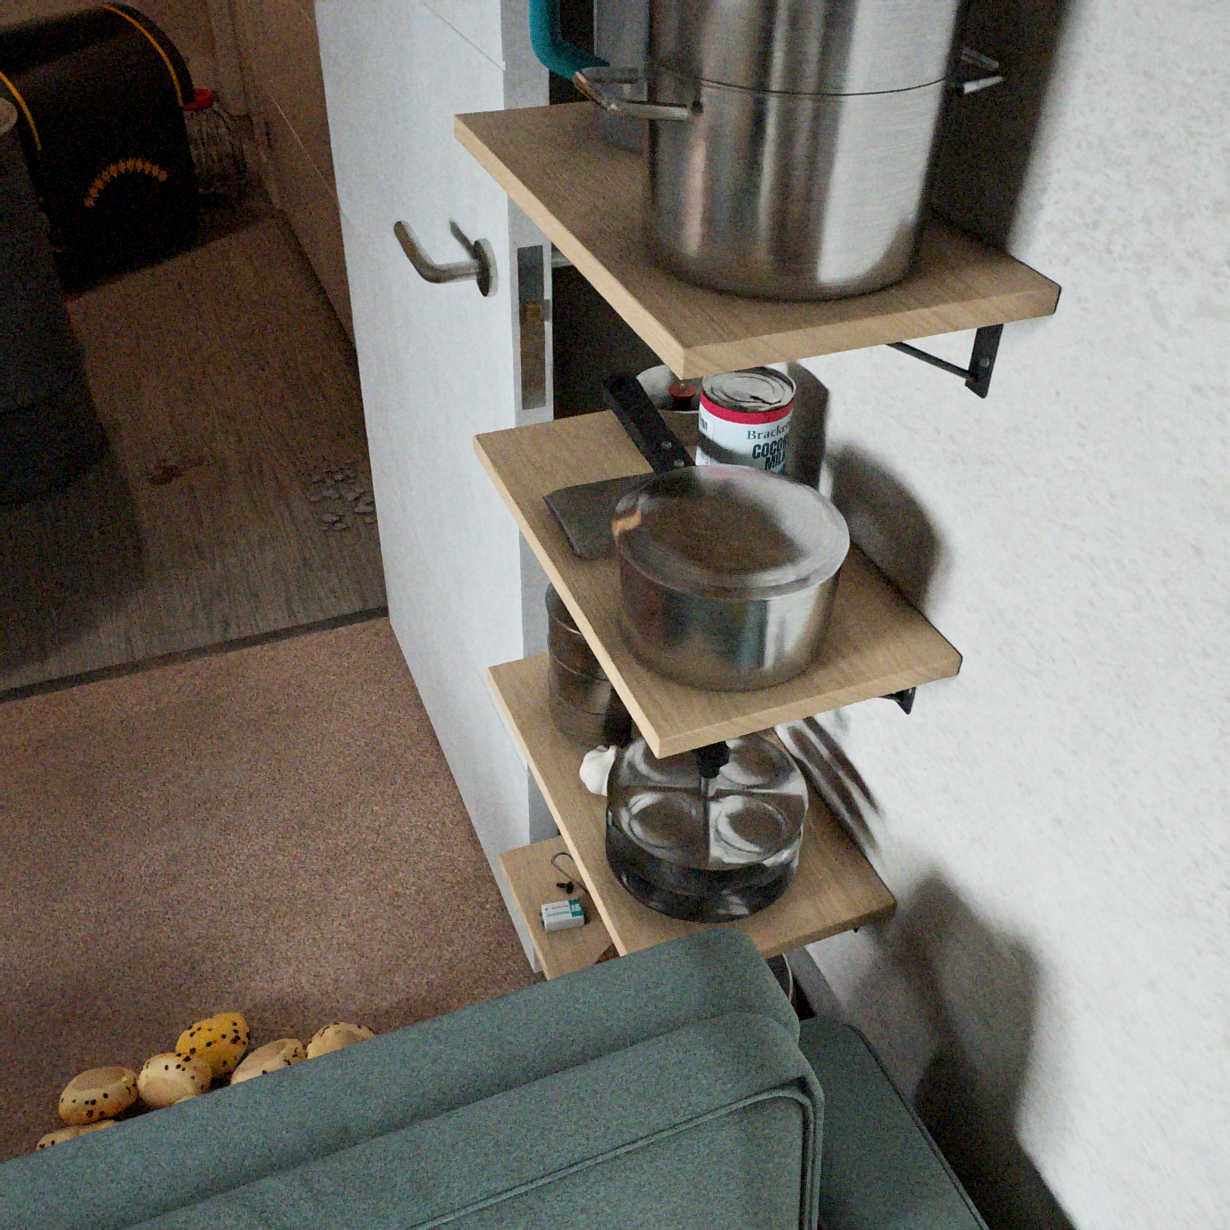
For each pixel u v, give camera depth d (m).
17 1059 1.594
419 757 2.044
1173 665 0.673
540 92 0.975
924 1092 1.071
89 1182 0.694
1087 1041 0.827
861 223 0.636
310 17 2.725
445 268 1.090
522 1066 0.757
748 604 0.772
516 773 1.510
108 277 3.545
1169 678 0.678
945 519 0.847
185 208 3.676
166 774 2.000
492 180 1.043
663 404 1.126
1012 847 0.859
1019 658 0.803
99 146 3.355
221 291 3.486
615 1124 0.686
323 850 1.882
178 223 3.686
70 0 4.670
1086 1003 0.818
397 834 1.910
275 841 1.894
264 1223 0.641
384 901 1.808
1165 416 0.639
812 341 0.642
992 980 0.924
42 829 1.902
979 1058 0.968
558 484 1.028
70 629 2.286
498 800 1.666
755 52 0.583
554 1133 0.681
